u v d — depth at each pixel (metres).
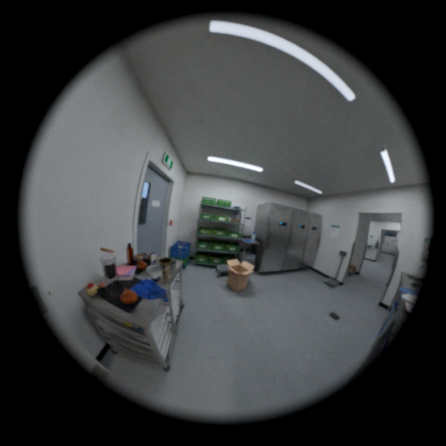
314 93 0.364
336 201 2.213
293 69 0.247
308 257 2.649
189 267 2.453
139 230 1.223
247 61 0.277
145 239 1.393
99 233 0.507
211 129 1.154
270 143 1.259
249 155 1.703
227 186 3.034
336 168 1.215
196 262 2.534
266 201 3.225
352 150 0.697
